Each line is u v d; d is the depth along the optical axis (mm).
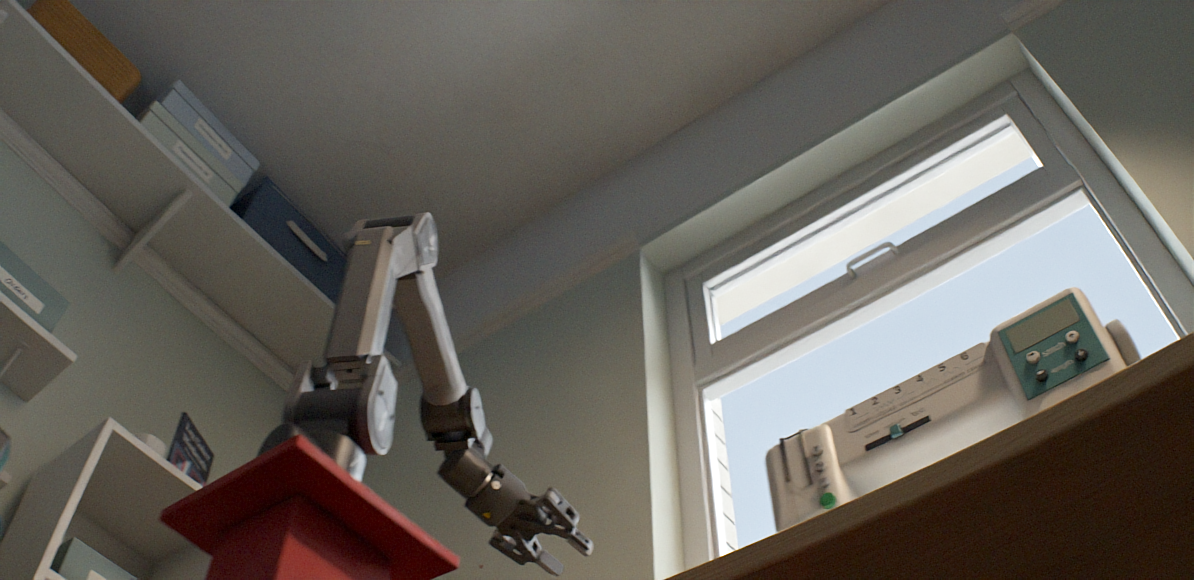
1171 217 1318
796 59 2403
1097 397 569
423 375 1151
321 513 665
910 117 2029
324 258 2559
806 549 647
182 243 2353
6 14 1933
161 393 2192
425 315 1093
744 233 2213
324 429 769
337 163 2627
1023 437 589
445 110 2521
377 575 683
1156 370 550
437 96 2495
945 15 2099
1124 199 1530
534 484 1905
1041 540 646
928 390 948
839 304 1844
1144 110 1496
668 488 1745
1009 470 594
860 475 949
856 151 2088
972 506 618
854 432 976
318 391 804
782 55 2405
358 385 2659
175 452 1872
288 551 619
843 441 978
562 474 1871
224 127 2455
